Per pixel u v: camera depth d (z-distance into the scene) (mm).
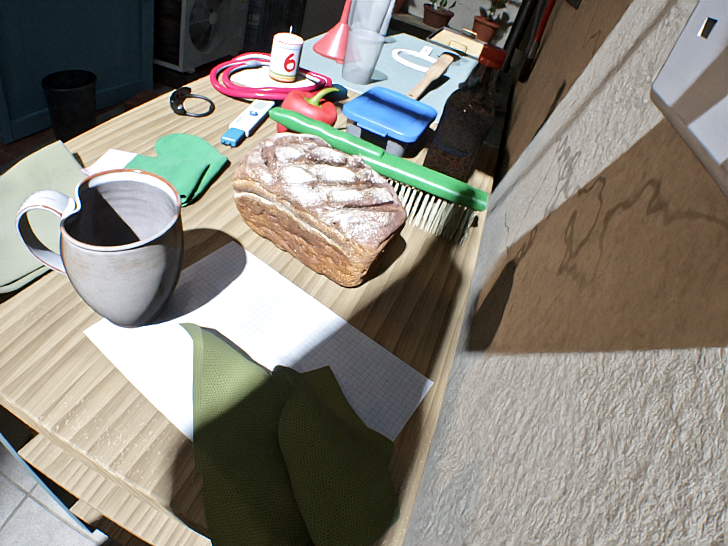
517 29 1374
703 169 136
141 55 2094
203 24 2221
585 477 135
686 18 184
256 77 749
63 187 418
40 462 510
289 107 545
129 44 2000
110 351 312
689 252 129
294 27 3267
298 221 388
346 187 381
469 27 2855
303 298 401
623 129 232
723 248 112
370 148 500
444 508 262
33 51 1577
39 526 792
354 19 3085
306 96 582
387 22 1157
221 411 300
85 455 254
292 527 252
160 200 317
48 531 792
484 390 301
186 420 291
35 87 1677
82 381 289
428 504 300
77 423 266
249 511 251
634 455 116
